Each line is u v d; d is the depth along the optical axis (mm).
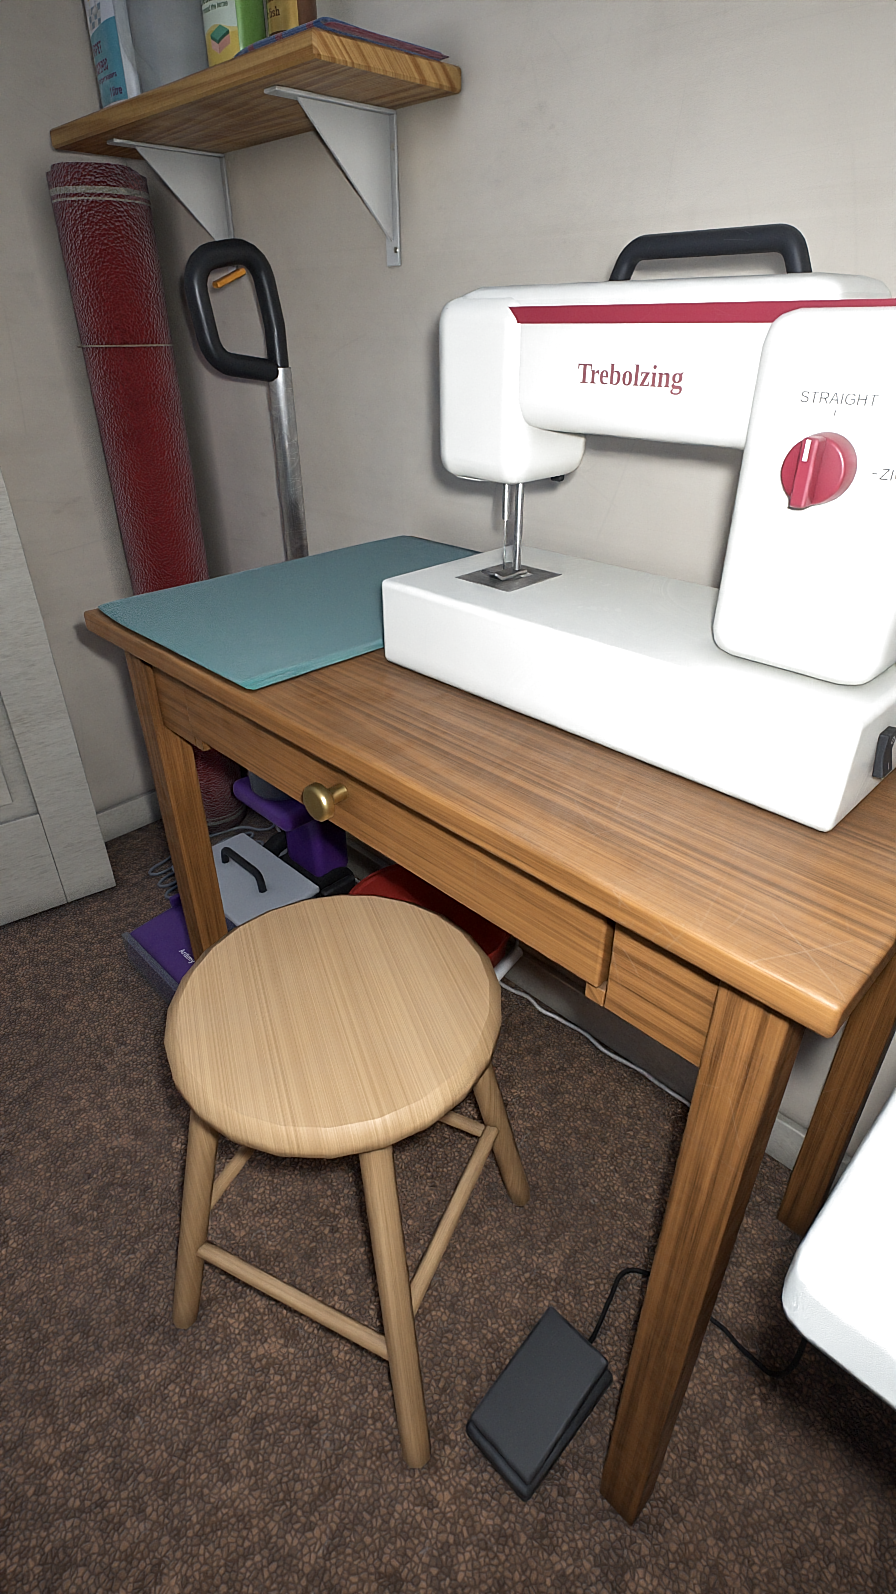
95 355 1314
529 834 467
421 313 1006
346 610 814
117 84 1063
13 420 1355
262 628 768
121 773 1743
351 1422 831
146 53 1054
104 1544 749
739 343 439
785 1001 367
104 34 1042
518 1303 930
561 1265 967
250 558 1512
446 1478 790
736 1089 445
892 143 617
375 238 1015
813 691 461
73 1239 998
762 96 666
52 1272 964
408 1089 656
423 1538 751
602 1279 953
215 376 1376
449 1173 1073
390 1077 667
